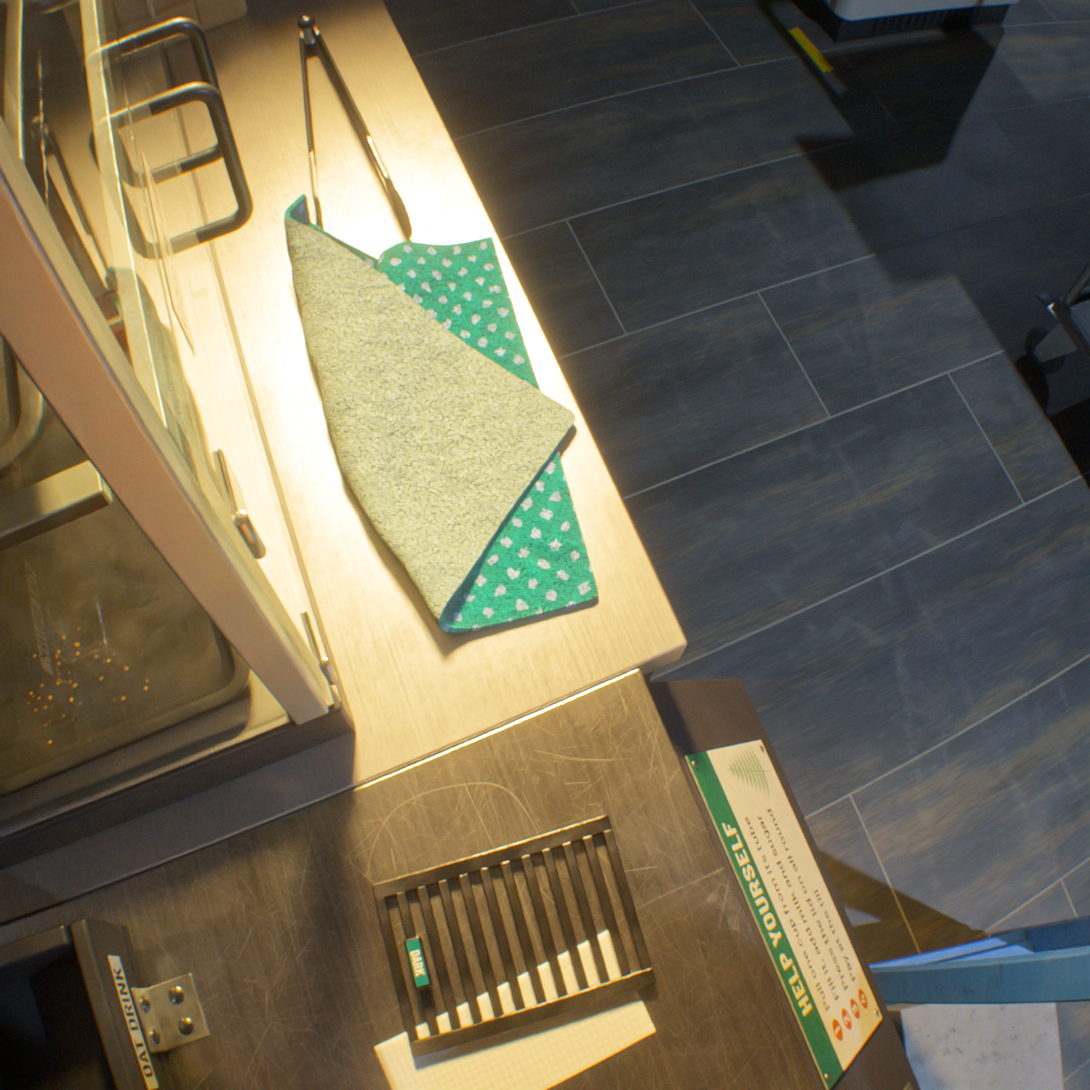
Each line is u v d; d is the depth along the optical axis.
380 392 0.620
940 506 1.707
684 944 0.517
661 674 1.567
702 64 2.138
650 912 0.523
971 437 1.769
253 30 0.789
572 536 0.604
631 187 1.967
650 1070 0.490
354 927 0.513
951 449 1.756
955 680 1.580
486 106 2.048
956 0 2.154
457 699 0.566
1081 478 1.748
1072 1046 1.340
